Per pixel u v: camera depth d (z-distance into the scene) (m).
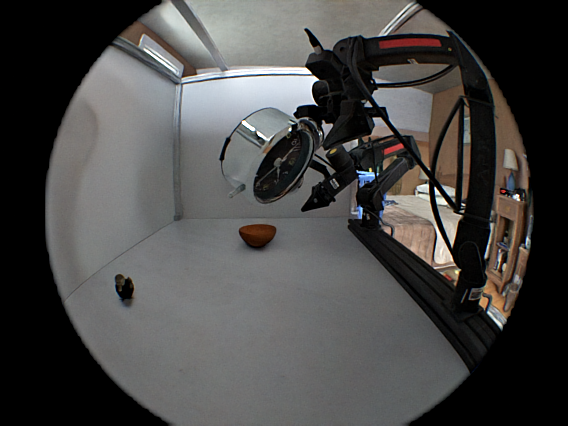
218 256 0.688
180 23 1.341
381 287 0.495
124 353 0.243
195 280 0.532
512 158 1.415
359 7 1.235
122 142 0.636
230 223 1.071
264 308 0.433
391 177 0.788
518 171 1.450
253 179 0.250
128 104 0.628
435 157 0.278
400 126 3.559
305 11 1.415
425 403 0.157
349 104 0.310
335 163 0.699
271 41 2.031
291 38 1.968
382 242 0.672
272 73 1.014
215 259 0.664
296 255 0.703
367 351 0.302
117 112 0.571
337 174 0.713
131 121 0.672
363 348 0.310
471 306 0.266
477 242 0.258
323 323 0.384
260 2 1.247
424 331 0.321
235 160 0.253
